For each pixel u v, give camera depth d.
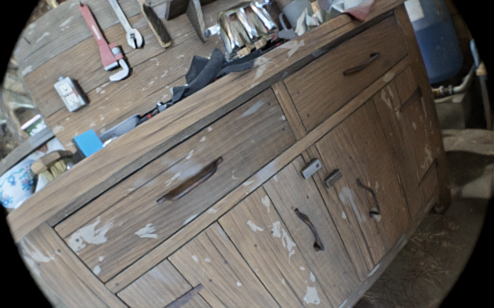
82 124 0.785
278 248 0.480
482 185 0.781
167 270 0.388
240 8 0.635
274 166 0.459
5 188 0.299
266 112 0.442
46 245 0.305
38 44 0.692
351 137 0.541
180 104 0.329
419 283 0.649
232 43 0.635
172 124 0.327
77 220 0.324
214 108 0.350
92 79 0.786
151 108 0.881
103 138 0.573
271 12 1.056
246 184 0.437
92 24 0.733
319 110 0.494
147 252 0.377
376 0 0.482
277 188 0.467
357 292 0.610
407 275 0.697
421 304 0.581
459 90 0.974
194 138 0.390
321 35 0.422
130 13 0.816
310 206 0.506
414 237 0.809
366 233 0.597
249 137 0.432
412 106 0.641
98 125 0.808
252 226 0.450
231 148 0.419
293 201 0.486
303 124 0.482
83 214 0.328
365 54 0.542
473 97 1.171
